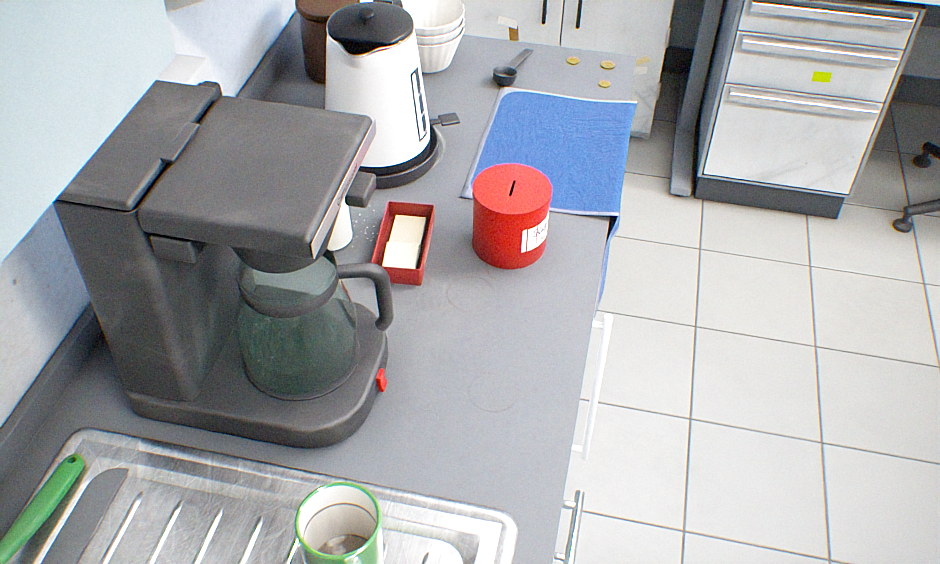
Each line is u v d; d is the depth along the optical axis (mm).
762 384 2240
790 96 2394
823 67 2333
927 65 3011
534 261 1228
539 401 1067
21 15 413
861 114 2361
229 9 1370
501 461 1008
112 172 836
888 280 2501
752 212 2697
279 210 810
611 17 2658
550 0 2663
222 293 1030
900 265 2543
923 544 1938
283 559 927
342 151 872
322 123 904
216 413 1000
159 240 834
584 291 1195
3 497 969
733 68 2389
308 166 855
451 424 1043
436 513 959
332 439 1005
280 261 879
